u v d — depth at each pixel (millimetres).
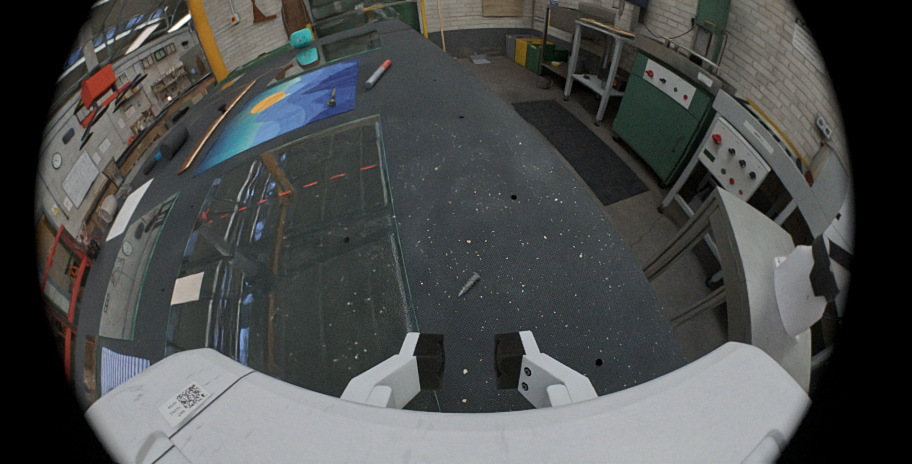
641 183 1325
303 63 669
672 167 1121
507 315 149
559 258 170
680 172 1154
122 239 234
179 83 4338
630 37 1120
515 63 2795
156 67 2941
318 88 446
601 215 191
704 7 480
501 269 170
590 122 1808
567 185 215
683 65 754
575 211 196
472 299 158
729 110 519
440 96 345
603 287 152
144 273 177
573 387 52
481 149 255
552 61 2389
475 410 114
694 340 686
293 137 318
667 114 1033
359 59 563
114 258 199
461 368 130
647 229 1116
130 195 370
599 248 171
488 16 2553
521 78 2427
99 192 768
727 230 233
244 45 1868
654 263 479
